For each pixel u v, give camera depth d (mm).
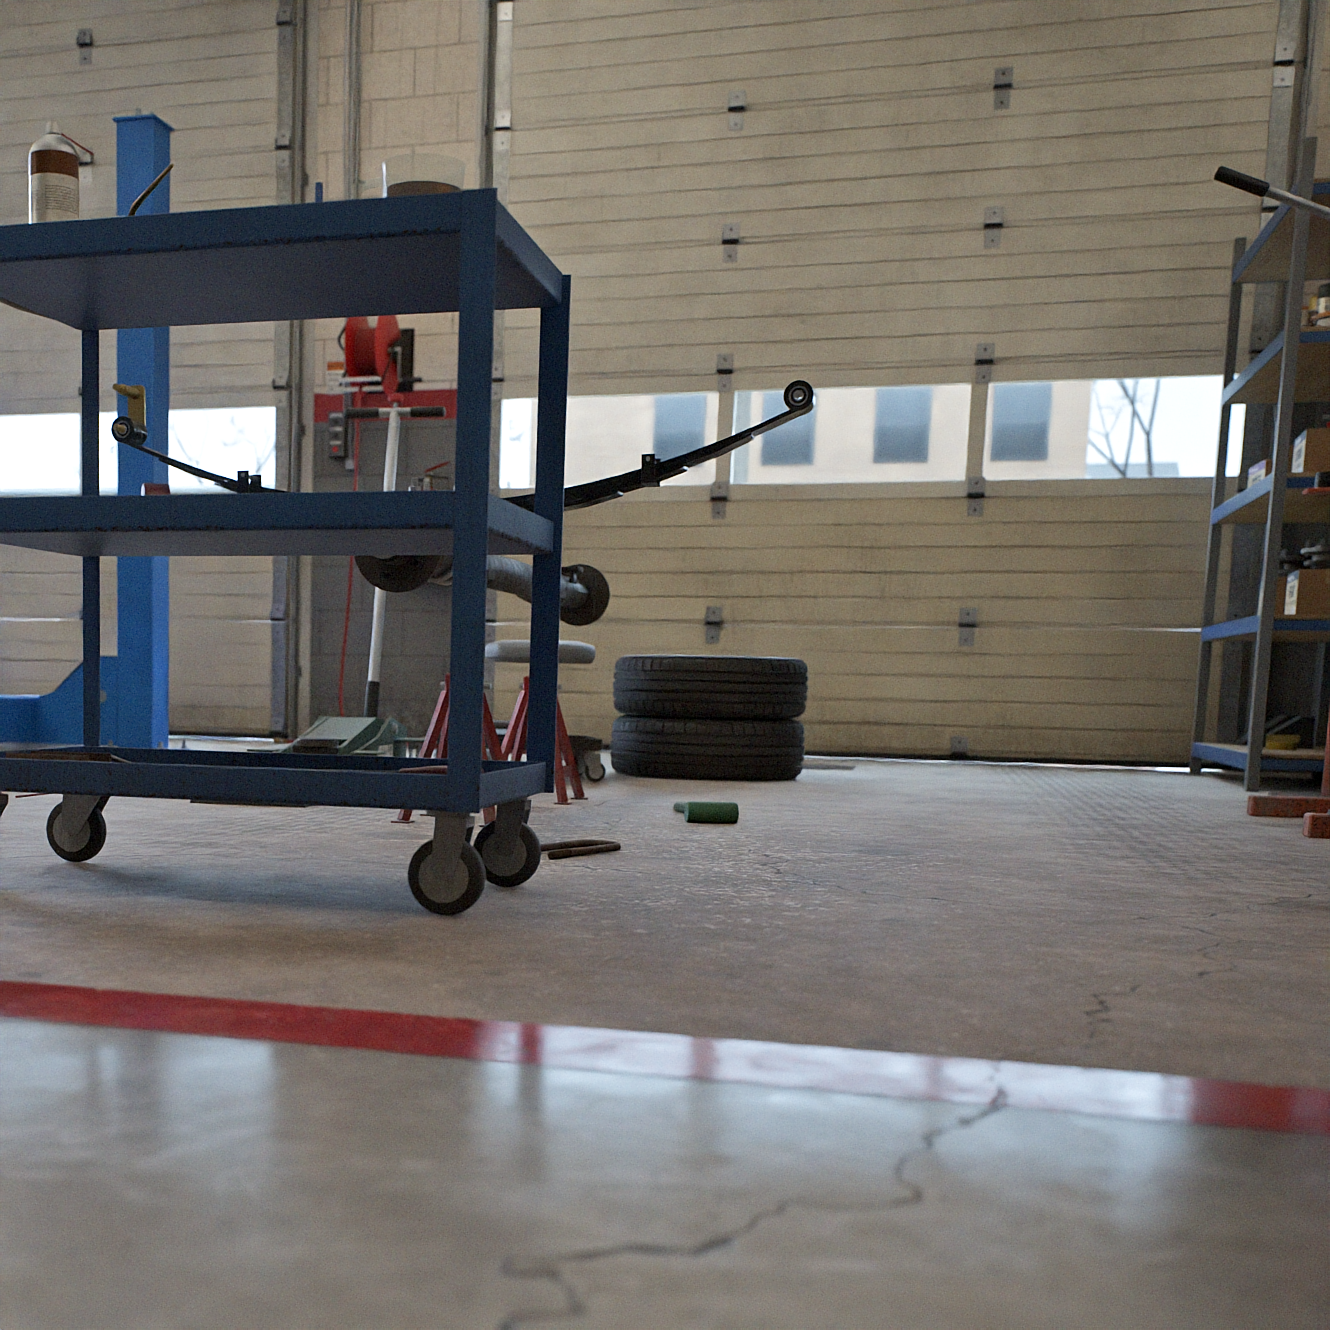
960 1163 1044
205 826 3290
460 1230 898
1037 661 6796
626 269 7111
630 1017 1485
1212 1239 907
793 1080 1252
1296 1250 892
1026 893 2461
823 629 7046
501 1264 846
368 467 7633
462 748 2021
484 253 1940
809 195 6849
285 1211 924
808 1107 1176
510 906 2205
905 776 5734
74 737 6455
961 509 6815
